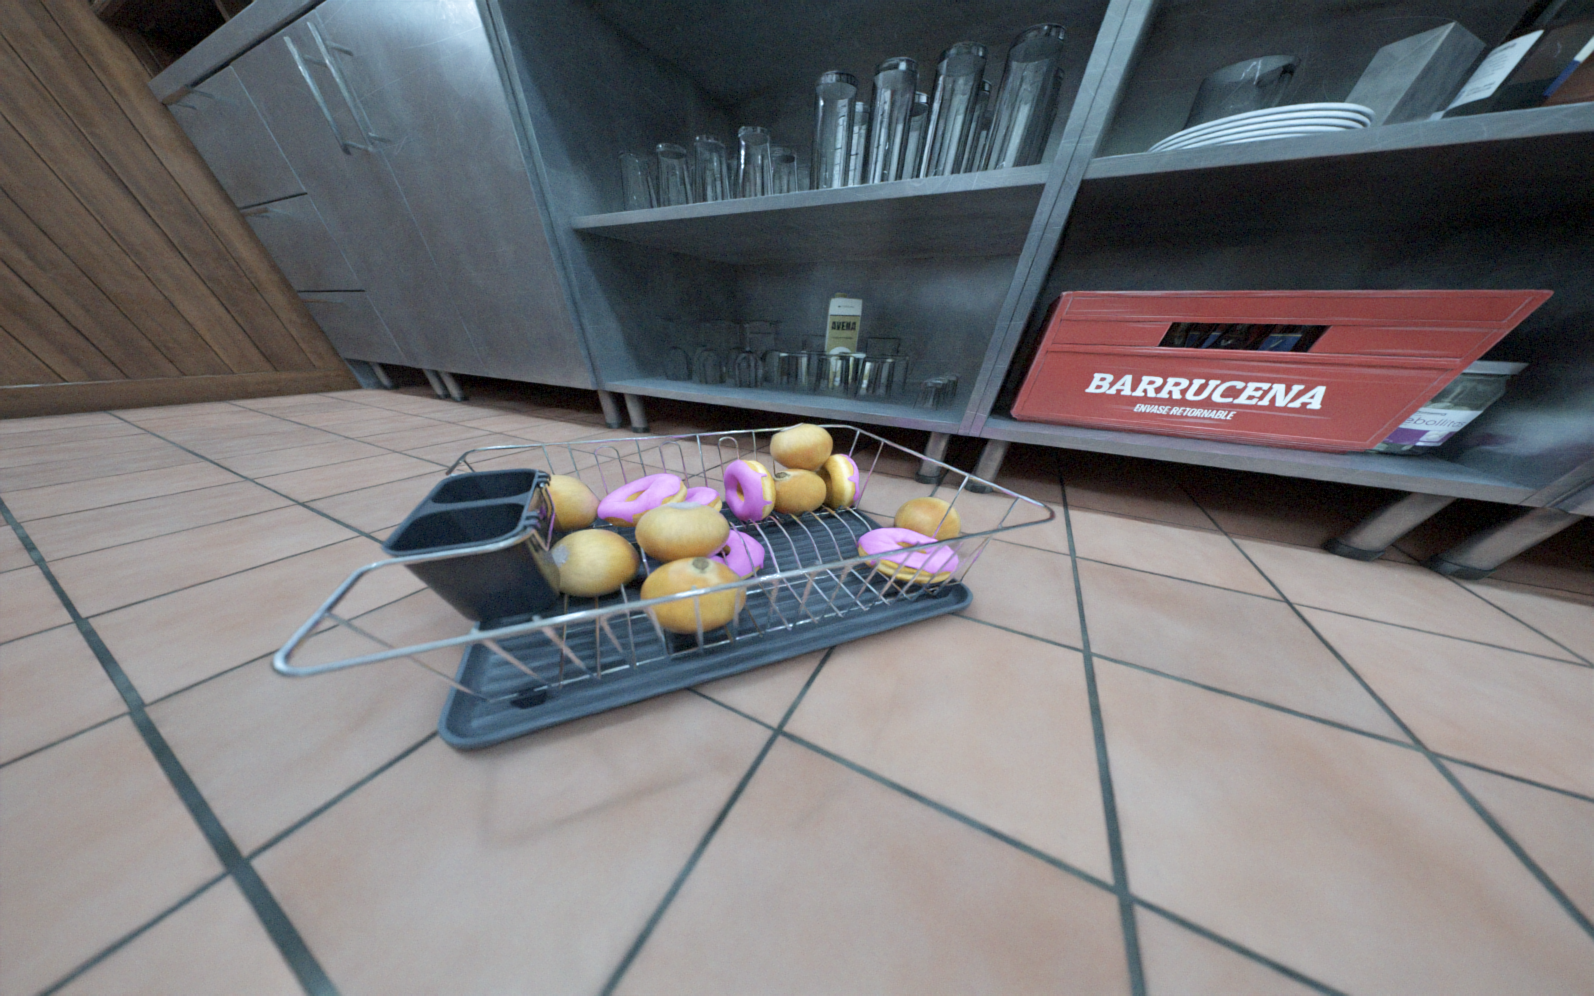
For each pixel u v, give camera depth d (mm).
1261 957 179
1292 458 470
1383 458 480
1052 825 224
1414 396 434
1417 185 405
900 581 432
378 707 280
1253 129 399
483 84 592
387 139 721
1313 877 206
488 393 1422
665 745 261
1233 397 495
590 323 810
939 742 268
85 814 217
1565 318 426
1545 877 209
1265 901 196
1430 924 190
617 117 714
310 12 647
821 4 608
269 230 1084
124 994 161
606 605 383
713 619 294
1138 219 553
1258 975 174
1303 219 531
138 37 913
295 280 1182
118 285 999
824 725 277
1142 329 492
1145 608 404
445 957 172
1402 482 428
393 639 339
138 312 1034
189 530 495
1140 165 393
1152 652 348
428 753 252
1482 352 399
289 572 422
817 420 1161
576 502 413
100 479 632
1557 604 429
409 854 205
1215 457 486
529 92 599
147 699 281
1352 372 442
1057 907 192
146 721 267
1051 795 239
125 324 1025
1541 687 324
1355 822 230
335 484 639
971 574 452
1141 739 273
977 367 987
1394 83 420
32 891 188
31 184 878
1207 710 296
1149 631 373
